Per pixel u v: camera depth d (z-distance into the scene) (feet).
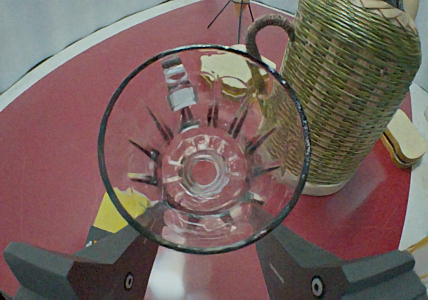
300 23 0.674
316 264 0.218
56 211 0.855
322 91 0.692
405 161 1.108
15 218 0.776
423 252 0.589
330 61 0.615
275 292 0.275
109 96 1.343
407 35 0.467
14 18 1.128
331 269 0.166
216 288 0.752
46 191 0.906
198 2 2.492
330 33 0.571
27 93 1.336
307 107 0.765
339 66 0.604
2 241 0.675
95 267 0.174
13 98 1.300
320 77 0.673
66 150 1.068
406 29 0.467
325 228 0.926
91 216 0.875
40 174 0.956
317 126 0.780
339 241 0.885
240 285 0.765
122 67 1.541
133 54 1.655
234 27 2.058
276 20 0.665
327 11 0.559
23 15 1.198
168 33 1.897
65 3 1.494
